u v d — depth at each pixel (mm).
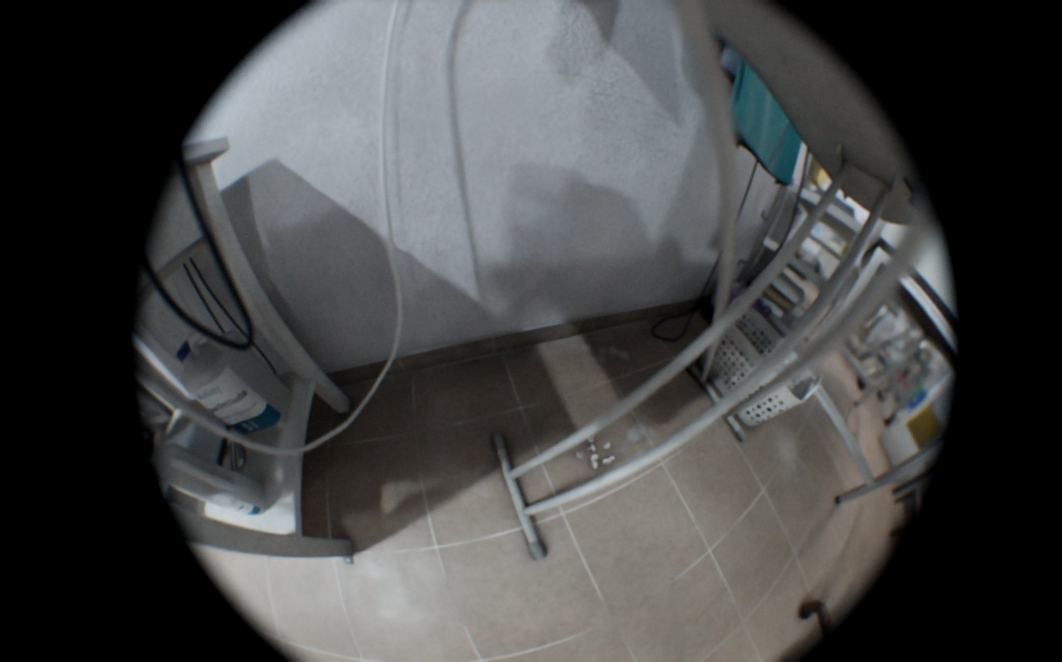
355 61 115
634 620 253
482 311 658
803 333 202
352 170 270
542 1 121
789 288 836
